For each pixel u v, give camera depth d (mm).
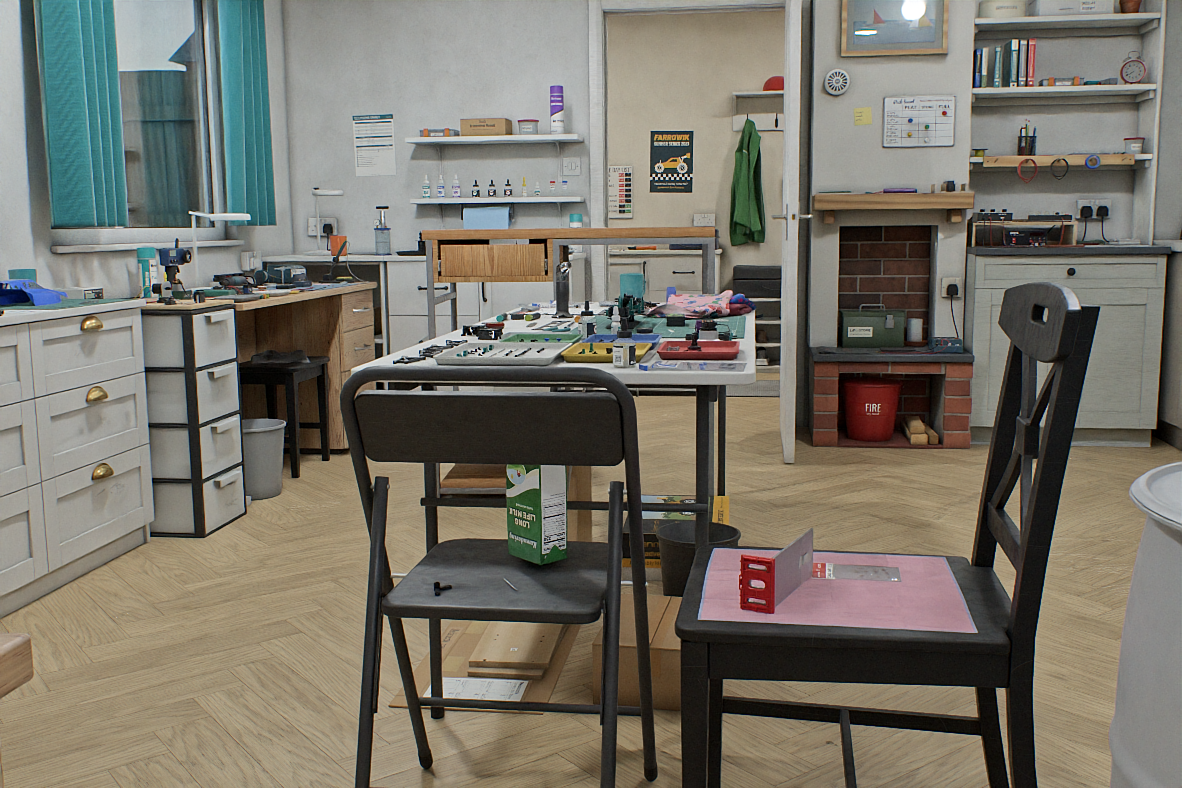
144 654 2705
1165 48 5162
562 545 1856
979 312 5001
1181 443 4949
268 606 3038
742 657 1569
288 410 4549
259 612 2992
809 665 1561
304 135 5759
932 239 5340
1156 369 4935
